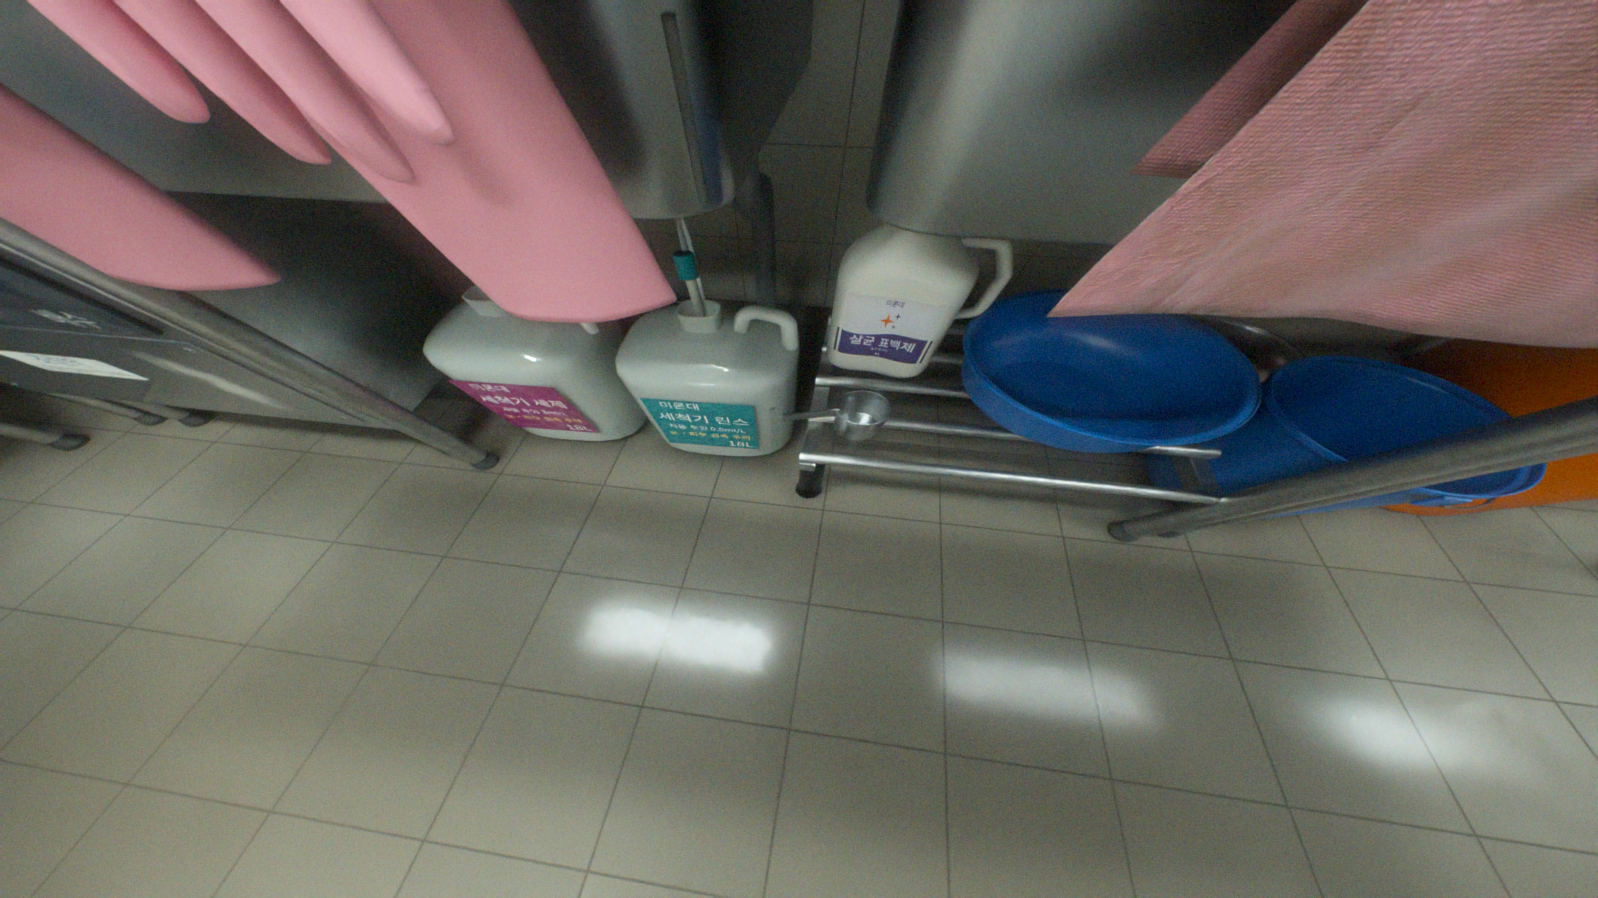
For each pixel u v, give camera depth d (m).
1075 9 0.145
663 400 0.575
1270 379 0.555
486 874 0.463
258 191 0.265
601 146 0.210
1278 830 0.478
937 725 0.538
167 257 0.217
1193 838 0.475
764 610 0.622
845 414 0.593
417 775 0.513
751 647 0.593
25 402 0.873
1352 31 0.081
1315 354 0.925
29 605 0.634
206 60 0.104
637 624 0.612
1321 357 0.578
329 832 0.484
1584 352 0.477
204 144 0.238
